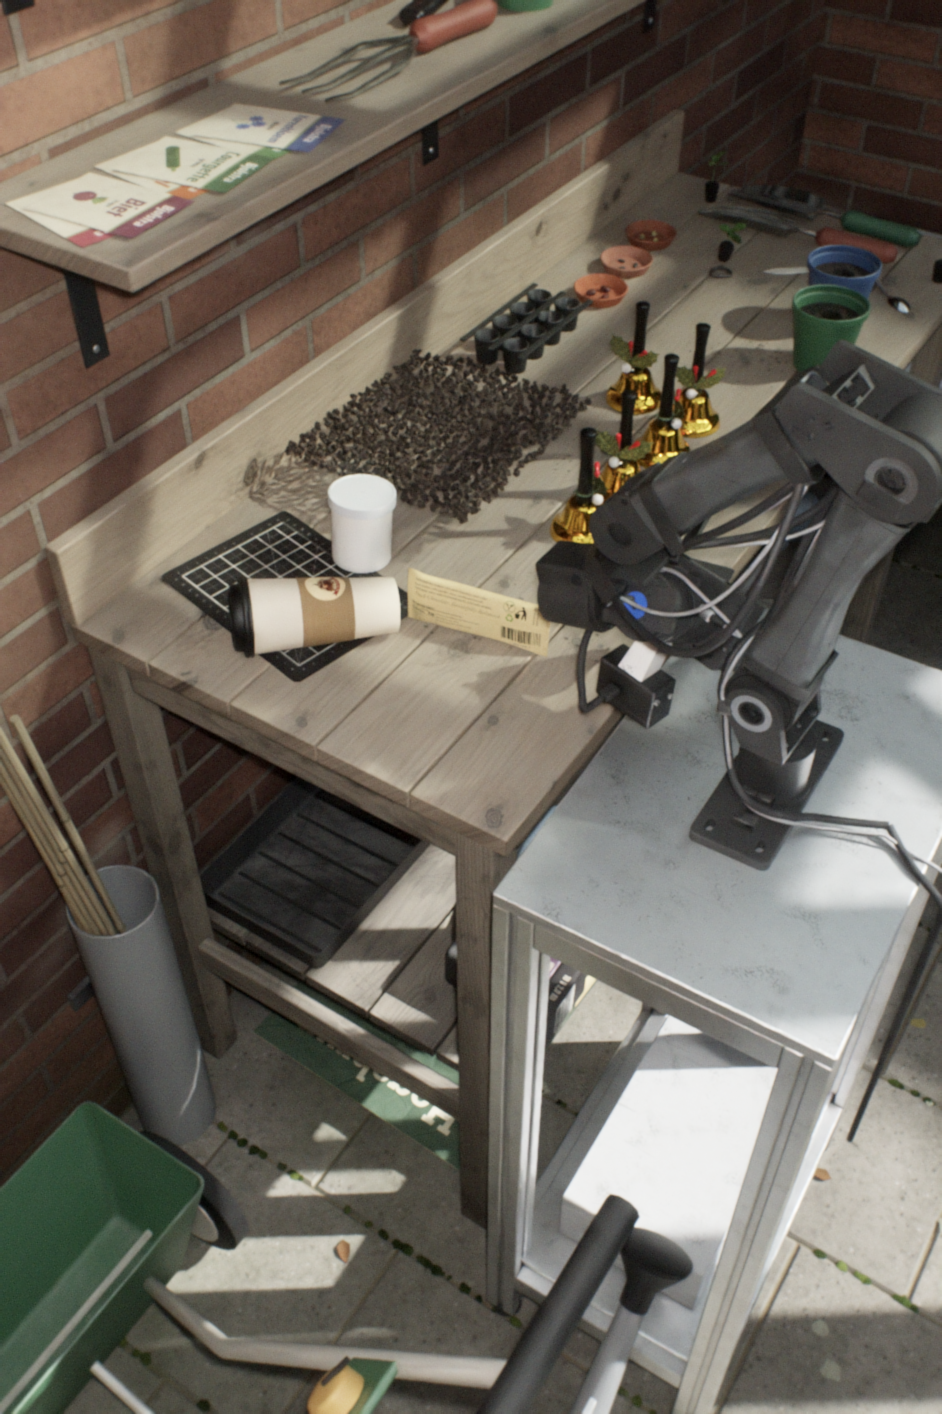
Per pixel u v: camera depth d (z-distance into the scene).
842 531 0.957
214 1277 1.761
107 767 1.579
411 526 1.528
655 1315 1.578
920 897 1.461
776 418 0.922
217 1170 1.868
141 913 1.682
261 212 1.115
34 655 1.397
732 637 1.191
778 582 2.323
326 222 1.529
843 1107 1.780
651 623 1.125
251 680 1.345
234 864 1.856
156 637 1.391
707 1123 1.645
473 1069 1.529
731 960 1.066
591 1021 2.039
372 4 1.450
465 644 1.382
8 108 1.112
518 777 1.248
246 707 1.316
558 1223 1.658
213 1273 1.765
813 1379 1.668
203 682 1.342
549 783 1.243
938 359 2.120
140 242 1.047
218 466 1.497
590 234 2.050
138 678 1.440
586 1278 0.852
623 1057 1.838
